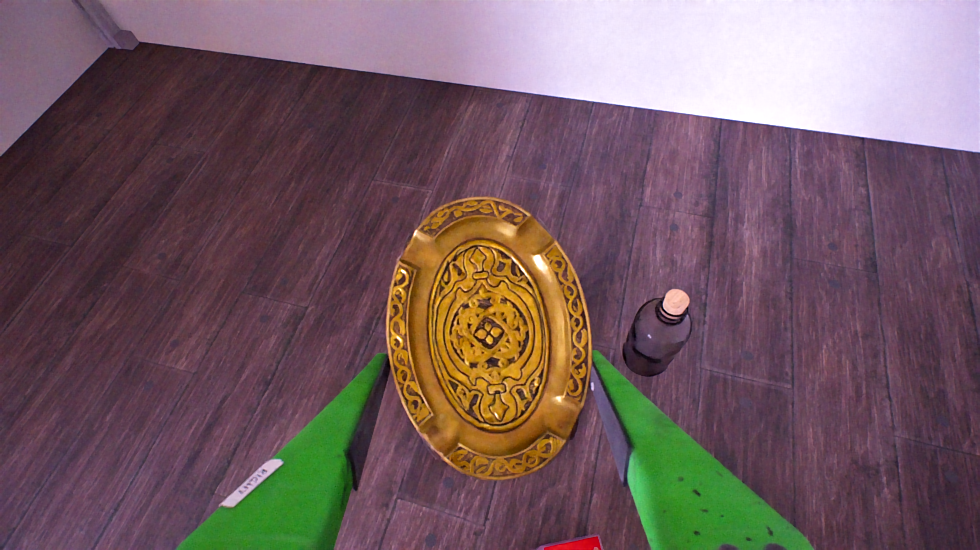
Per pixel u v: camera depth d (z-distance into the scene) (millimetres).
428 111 575
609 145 530
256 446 397
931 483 350
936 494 347
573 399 167
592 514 356
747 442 372
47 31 609
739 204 480
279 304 461
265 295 467
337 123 576
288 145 564
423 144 550
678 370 403
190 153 569
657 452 124
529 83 566
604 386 157
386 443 391
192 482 386
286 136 571
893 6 404
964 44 413
